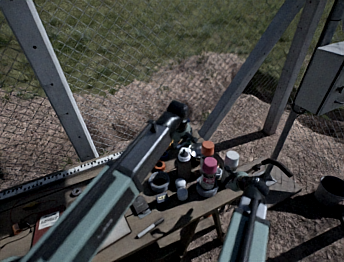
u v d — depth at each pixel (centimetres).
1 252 84.0
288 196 177.0
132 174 45.4
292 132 227.7
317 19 164.1
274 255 145.7
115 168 44.5
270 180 189.0
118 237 85.9
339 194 173.1
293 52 184.1
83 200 39.5
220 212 173.1
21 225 92.8
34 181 112.5
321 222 162.5
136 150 51.1
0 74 441.5
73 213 38.1
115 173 46.3
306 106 116.1
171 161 119.4
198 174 110.9
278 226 161.4
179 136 73.1
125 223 90.5
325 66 100.2
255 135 249.1
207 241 155.3
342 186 170.3
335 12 98.3
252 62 163.8
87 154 141.6
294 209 172.1
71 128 124.6
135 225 90.2
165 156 119.0
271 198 175.3
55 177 110.9
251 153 225.6
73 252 36.2
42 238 38.4
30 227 91.3
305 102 115.9
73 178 112.8
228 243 41.7
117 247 83.4
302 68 380.0
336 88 101.0
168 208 95.9
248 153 225.8
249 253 39.8
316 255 144.5
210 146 95.9
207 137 194.1
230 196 99.4
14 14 83.3
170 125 57.6
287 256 144.9
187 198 99.6
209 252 149.2
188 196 100.5
